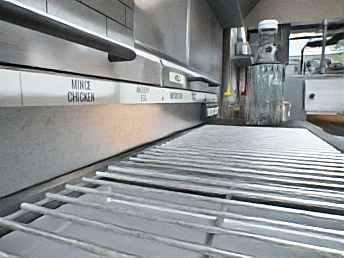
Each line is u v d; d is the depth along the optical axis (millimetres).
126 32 1140
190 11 2079
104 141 369
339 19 1697
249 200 279
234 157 409
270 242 162
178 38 1824
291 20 3261
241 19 3181
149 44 1372
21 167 240
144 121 492
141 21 1271
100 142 360
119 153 410
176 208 216
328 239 242
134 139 456
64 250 224
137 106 461
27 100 242
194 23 2212
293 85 1670
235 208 277
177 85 672
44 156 266
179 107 694
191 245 156
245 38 5134
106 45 283
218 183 281
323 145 520
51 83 269
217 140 579
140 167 334
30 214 230
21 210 214
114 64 385
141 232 170
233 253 147
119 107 403
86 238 244
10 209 211
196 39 2300
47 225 243
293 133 708
